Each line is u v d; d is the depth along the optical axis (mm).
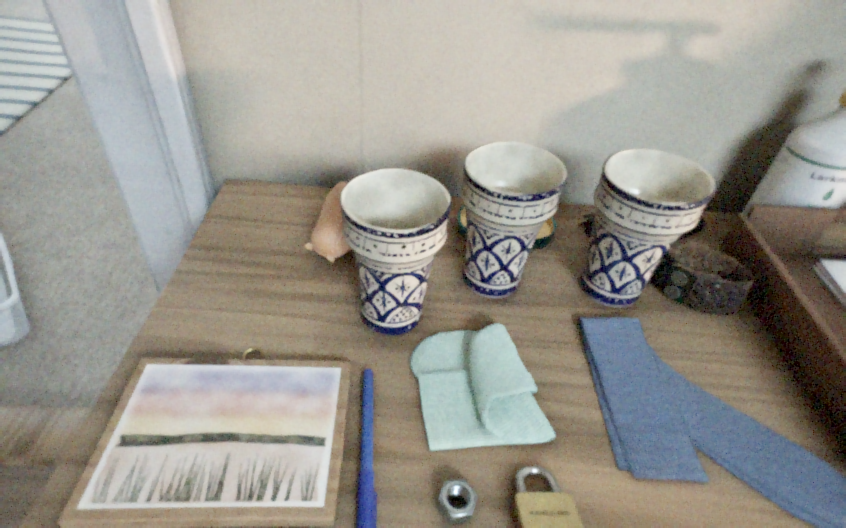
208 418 416
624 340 498
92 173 2082
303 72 611
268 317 510
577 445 426
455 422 431
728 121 624
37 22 3080
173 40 586
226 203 641
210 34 591
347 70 606
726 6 548
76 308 1580
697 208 450
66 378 1406
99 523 362
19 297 1530
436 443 417
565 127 636
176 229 748
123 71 606
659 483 408
